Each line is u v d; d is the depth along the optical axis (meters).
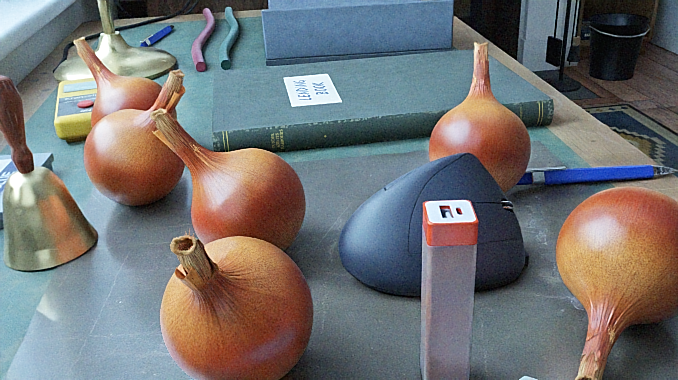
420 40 0.874
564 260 0.356
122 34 1.087
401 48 0.877
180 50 0.974
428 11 0.858
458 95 0.657
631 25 2.970
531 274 0.415
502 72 0.719
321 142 0.613
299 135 0.606
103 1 0.846
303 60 0.876
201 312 0.292
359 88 0.691
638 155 0.575
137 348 0.368
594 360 0.318
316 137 0.609
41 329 0.387
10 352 0.373
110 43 0.861
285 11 0.846
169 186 0.508
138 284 0.425
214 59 0.920
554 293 0.397
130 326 0.386
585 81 3.133
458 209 0.296
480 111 0.474
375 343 0.363
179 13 1.204
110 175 0.483
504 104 0.629
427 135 0.629
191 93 0.786
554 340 0.359
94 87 0.728
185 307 0.299
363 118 0.612
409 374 0.340
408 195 0.397
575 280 0.350
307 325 0.317
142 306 0.403
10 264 0.452
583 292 0.346
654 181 0.529
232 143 0.599
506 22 3.420
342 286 0.413
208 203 0.405
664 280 0.324
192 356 0.301
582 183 0.525
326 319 0.384
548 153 0.580
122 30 1.114
